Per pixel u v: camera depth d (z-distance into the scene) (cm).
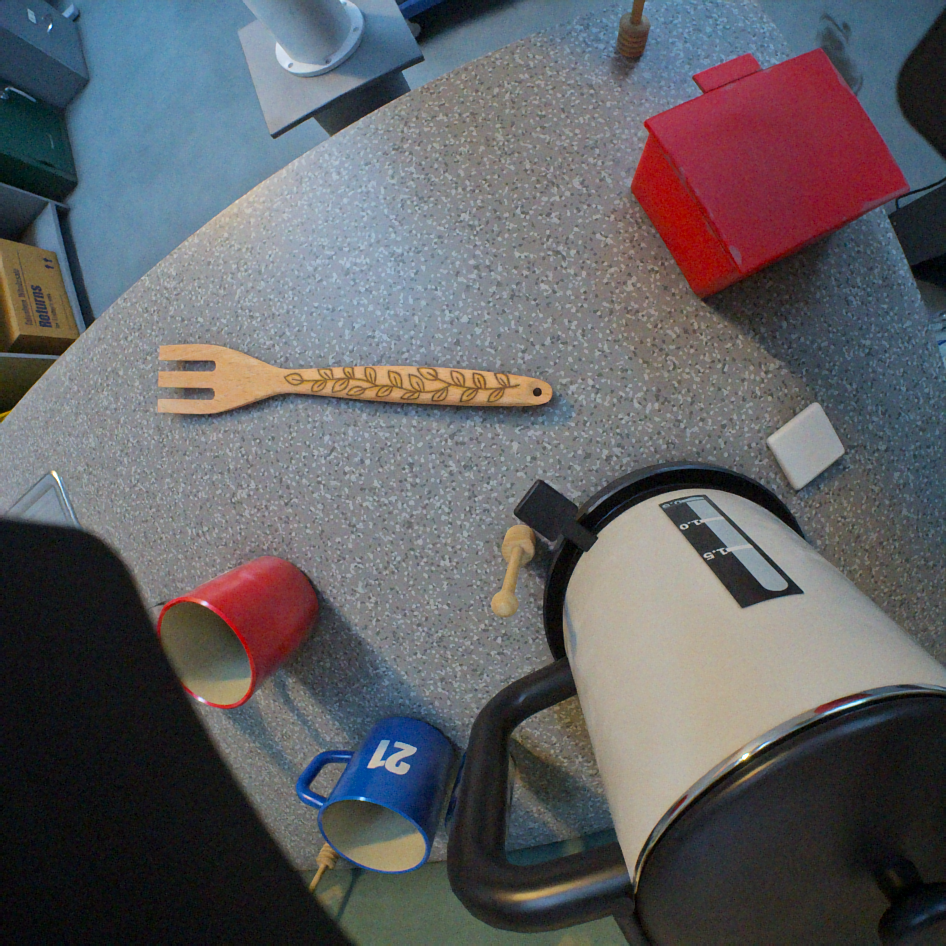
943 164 84.7
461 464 30.8
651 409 28.1
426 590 32.6
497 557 31.3
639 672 14.8
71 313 130.3
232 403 32.5
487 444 30.3
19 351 114.7
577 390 28.8
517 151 27.1
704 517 20.5
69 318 128.9
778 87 17.1
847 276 24.2
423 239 29.1
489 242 28.4
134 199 131.3
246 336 32.4
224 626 32.9
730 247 19.1
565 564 28.8
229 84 119.2
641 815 10.9
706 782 9.3
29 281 115.8
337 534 33.2
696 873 8.7
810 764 8.0
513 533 28.9
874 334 24.4
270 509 34.0
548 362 28.9
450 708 33.8
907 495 25.3
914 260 86.5
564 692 24.9
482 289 28.9
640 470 28.1
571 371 28.7
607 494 27.2
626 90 25.0
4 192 110.9
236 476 34.2
